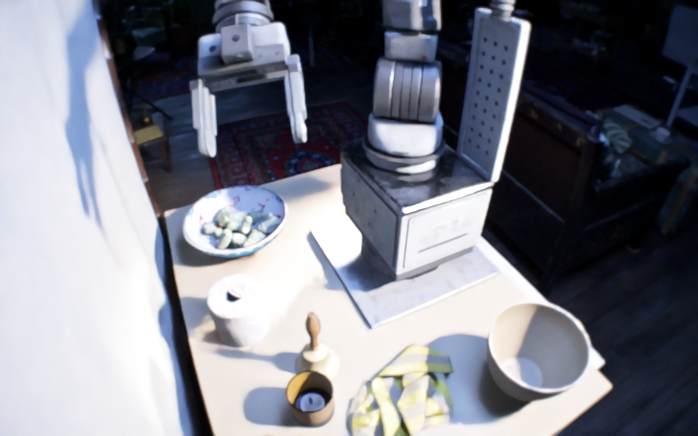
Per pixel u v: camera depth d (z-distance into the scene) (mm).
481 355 730
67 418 296
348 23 4626
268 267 913
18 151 332
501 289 856
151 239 953
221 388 678
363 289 848
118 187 753
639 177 1385
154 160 2662
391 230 724
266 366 717
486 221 2132
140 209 899
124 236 701
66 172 448
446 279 867
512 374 689
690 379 1317
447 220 736
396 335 771
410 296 832
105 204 630
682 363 1379
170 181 2450
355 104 3304
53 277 360
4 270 258
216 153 2689
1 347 234
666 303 1639
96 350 411
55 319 326
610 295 1704
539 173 1538
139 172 1087
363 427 611
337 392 678
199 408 1327
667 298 1663
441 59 1847
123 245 689
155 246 977
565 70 4290
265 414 643
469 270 886
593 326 1575
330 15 3920
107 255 552
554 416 621
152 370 629
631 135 2093
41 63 415
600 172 1531
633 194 1632
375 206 758
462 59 1846
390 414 617
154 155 2716
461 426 622
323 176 1197
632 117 2214
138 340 600
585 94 3699
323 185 1161
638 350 1457
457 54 1880
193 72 4098
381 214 744
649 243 1975
